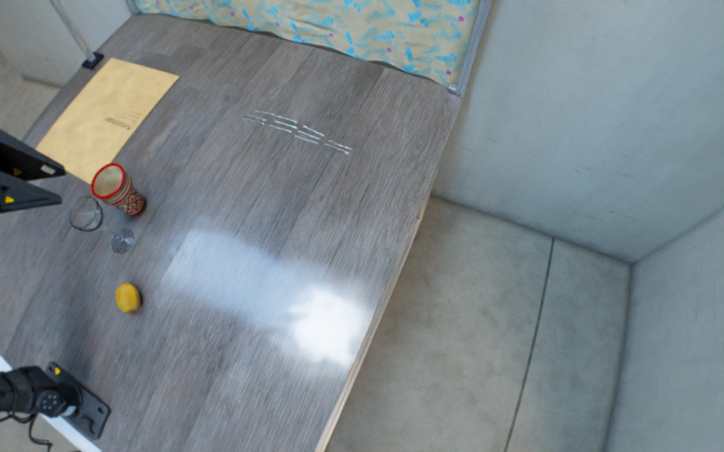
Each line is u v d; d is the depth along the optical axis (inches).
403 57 34.86
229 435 22.68
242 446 22.43
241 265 27.68
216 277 27.21
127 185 26.01
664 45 28.81
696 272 45.80
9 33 62.66
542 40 34.60
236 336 25.51
